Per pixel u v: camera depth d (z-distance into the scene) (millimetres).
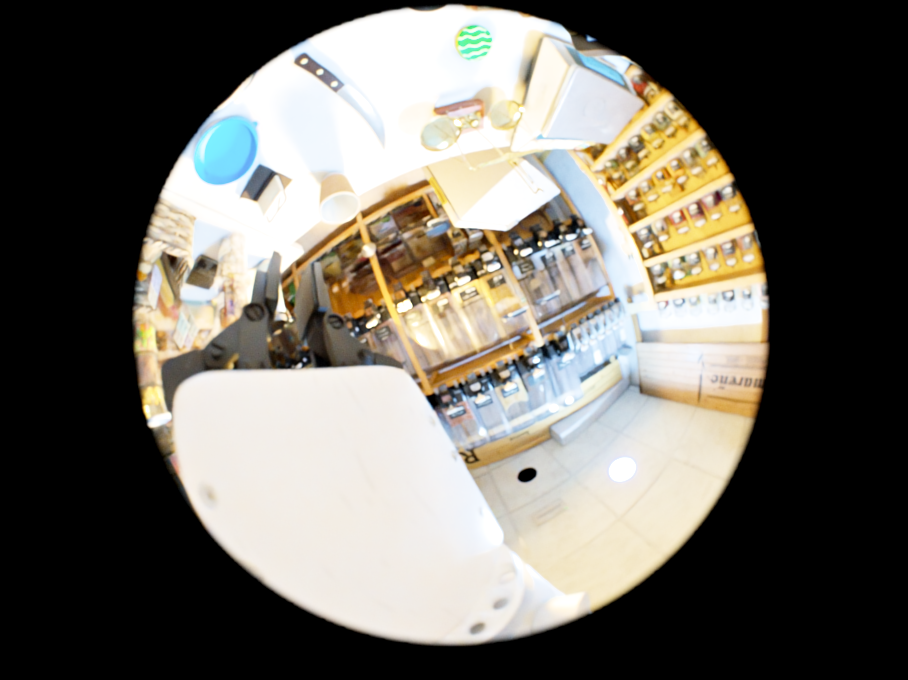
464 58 96
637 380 1369
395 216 1455
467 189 698
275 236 354
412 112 226
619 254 1195
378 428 51
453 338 1793
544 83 127
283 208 294
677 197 395
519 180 598
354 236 1399
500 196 692
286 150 163
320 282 82
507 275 1277
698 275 473
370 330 1358
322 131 176
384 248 1471
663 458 505
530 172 552
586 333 1138
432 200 1359
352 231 1384
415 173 1231
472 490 58
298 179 251
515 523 810
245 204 193
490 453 1619
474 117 259
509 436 1599
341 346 73
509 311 1509
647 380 1139
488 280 1269
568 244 1264
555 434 1485
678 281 675
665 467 434
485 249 1190
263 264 386
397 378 78
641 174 473
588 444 1197
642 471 573
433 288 1210
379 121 216
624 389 1471
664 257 612
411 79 137
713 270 325
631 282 1182
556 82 106
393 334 1559
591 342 1098
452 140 301
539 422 1572
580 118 184
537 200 819
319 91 85
